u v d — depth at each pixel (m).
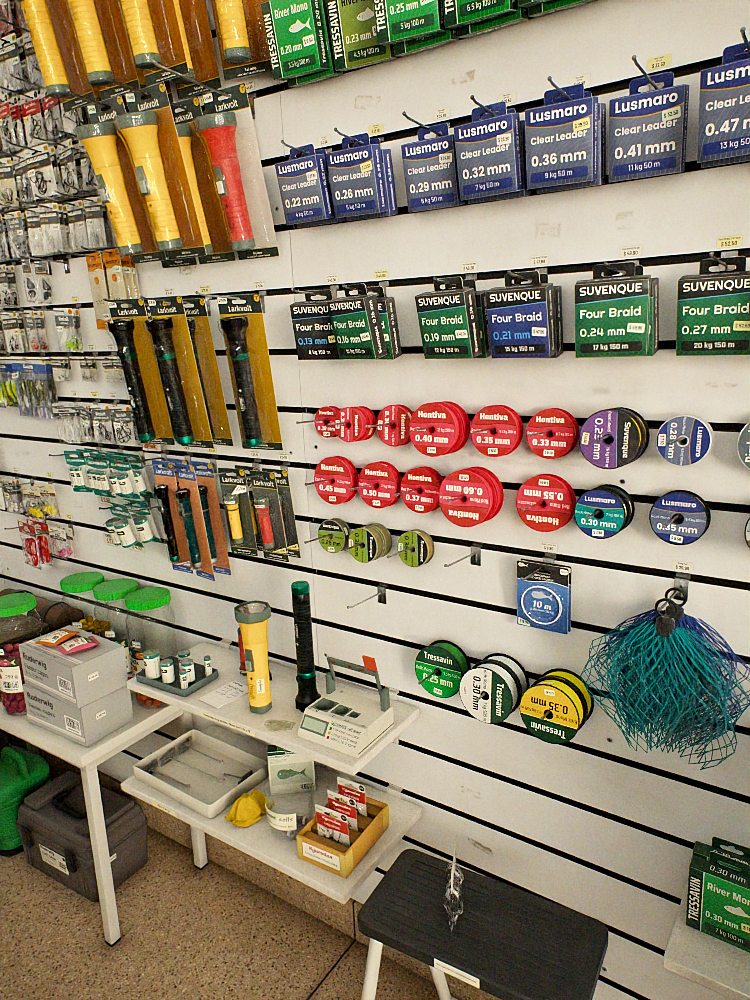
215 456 1.559
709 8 0.881
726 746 0.975
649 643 1.100
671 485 1.028
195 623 1.724
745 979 0.986
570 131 0.928
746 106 0.819
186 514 1.502
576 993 0.998
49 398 1.791
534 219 1.051
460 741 1.351
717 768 1.087
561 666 1.194
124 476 1.626
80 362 1.700
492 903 1.147
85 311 1.683
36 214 1.677
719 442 0.980
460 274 1.135
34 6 1.308
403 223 1.170
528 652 1.224
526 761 1.278
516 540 1.187
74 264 1.665
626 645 1.009
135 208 1.360
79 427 1.782
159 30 1.237
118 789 2.119
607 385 1.046
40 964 1.652
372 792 1.487
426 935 1.095
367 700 1.334
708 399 0.976
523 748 1.275
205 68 1.302
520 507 1.135
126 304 1.530
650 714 1.083
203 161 1.319
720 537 1.008
